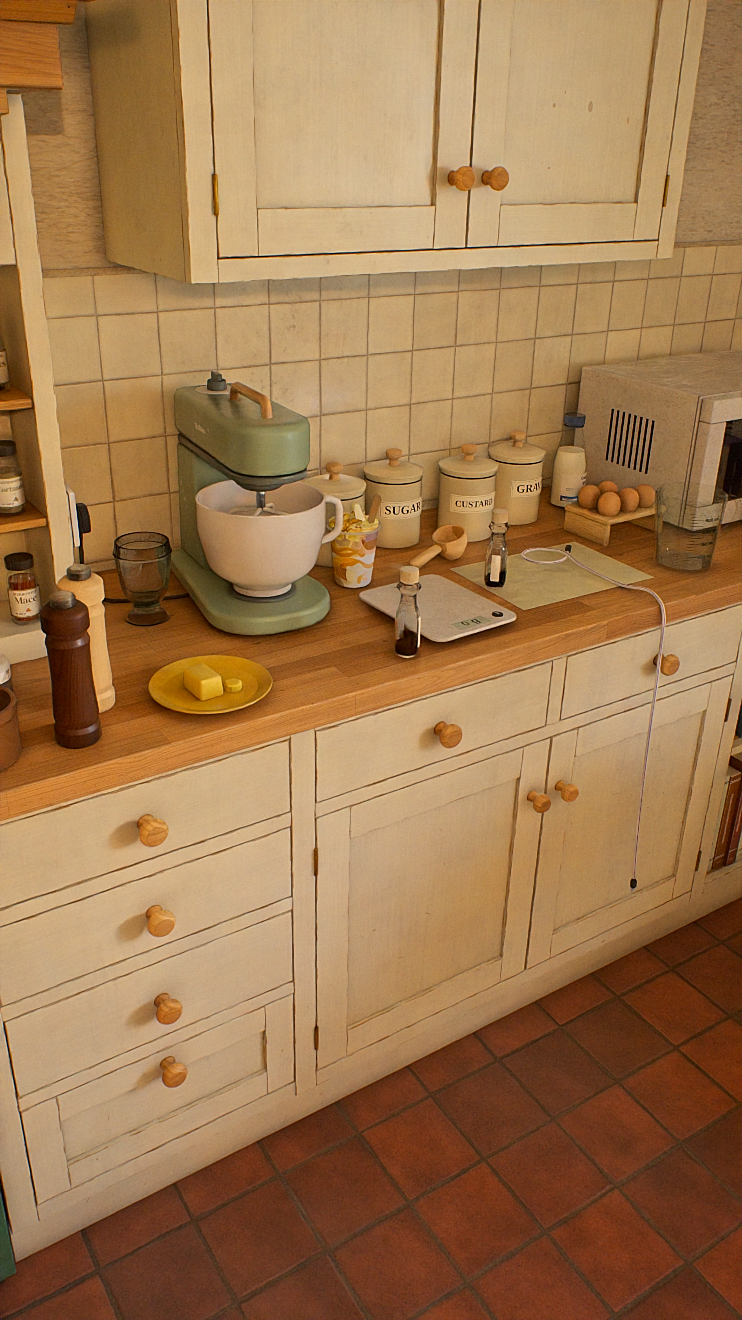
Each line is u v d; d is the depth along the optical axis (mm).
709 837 2193
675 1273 1647
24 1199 1532
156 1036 1550
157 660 1523
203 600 1635
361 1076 1943
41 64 1089
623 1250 1680
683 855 2164
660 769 2011
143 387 1749
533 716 1734
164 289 1705
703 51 2121
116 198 1552
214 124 1334
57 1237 1672
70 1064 1480
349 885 1662
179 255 1410
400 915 1759
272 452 1492
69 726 1286
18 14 1047
